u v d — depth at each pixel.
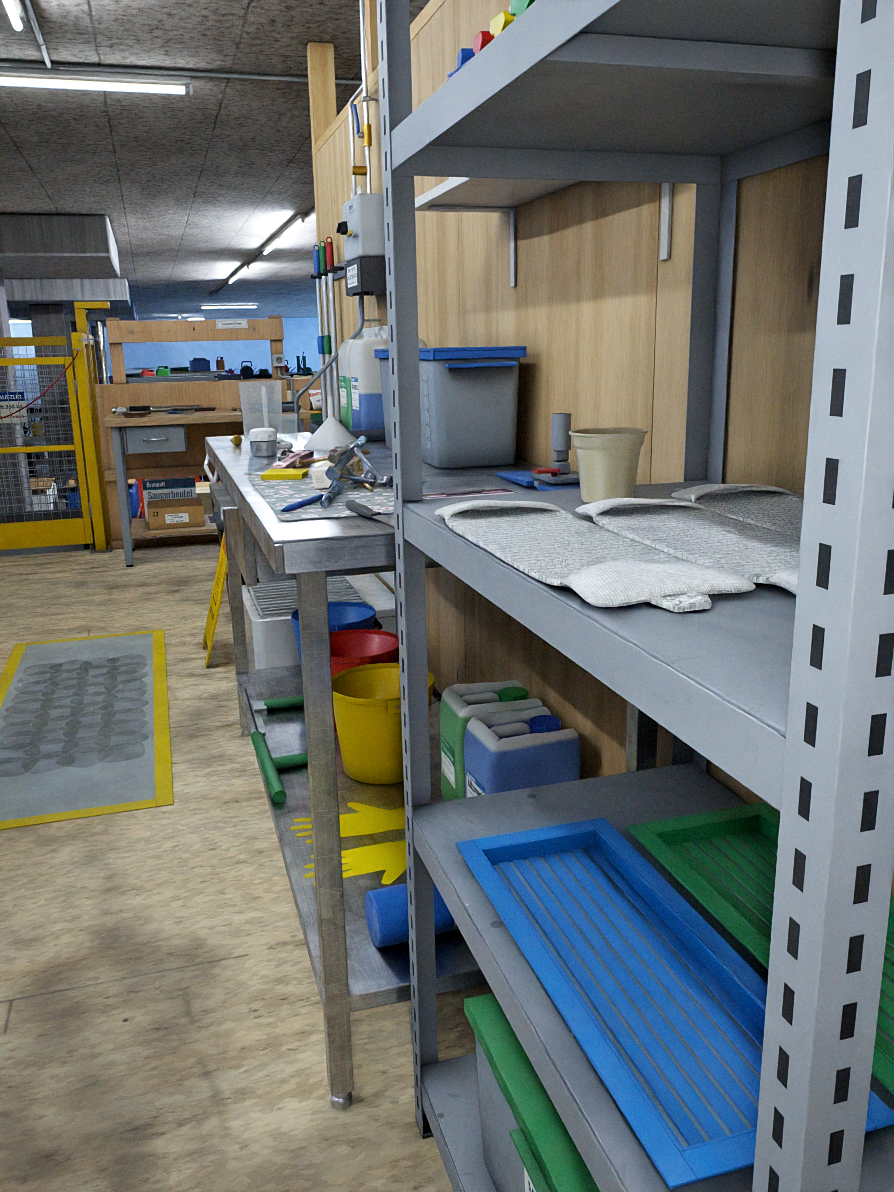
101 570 5.165
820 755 0.442
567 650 0.724
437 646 2.811
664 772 1.402
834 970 0.461
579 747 1.764
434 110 0.913
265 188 7.342
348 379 2.622
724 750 0.526
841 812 0.439
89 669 3.544
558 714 1.954
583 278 1.658
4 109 4.803
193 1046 1.616
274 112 4.988
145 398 5.577
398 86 1.096
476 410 1.868
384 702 2.038
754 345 1.208
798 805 0.461
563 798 1.329
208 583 4.823
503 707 1.888
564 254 1.723
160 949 1.880
